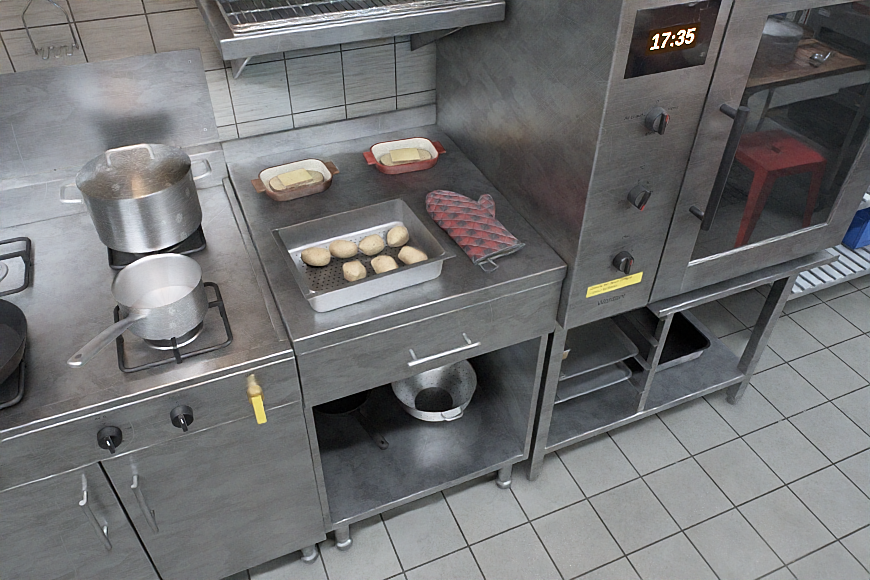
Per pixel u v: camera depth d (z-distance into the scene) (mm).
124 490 1373
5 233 1635
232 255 1575
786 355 2532
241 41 1267
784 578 1874
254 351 1310
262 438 1443
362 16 1346
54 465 1252
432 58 1884
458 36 1715
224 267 1540
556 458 2173
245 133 1800
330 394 1444
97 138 1656
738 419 2299
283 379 1352
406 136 1938
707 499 2063
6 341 1289
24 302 1444
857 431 2264
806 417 2308
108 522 1411
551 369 1768
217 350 1339
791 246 1757
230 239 1623
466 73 1726
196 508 1496
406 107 1944
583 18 1214
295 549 1751
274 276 1450
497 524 1994
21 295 1462
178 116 1702
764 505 2048
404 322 1391
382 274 1355
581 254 1444
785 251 1760
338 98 1845
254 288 1484
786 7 1250
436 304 1396
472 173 1783
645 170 1365
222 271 1529
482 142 1741
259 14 1351
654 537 1966
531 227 1596
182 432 1330
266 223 1602
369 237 1492
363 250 1491
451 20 1408
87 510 1304
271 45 1293
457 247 1534
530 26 1386
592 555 1922
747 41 1263
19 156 1610
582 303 1549
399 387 2082
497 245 1505
